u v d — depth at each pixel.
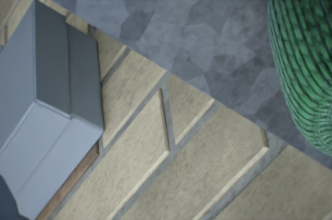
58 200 0.804
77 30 0.808
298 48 0.312
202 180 0.597
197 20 0.363
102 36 0.821
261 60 0.390
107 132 0.754
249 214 0.540
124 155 0.711
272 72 0.398
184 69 0.385
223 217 0.564
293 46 0.314
